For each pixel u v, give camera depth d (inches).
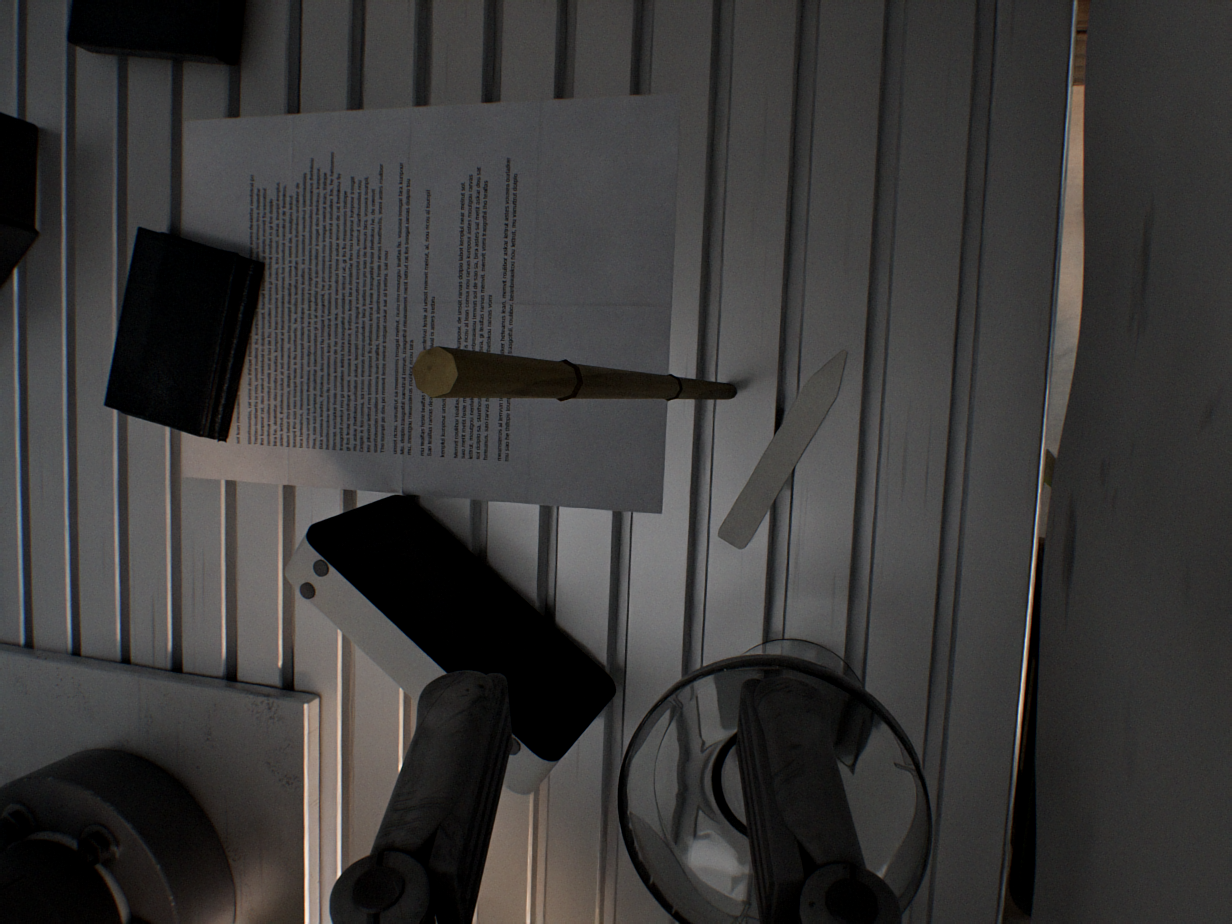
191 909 19.08
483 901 19.31
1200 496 8.94
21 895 17.48
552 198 17.66
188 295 19.27
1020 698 16.48
